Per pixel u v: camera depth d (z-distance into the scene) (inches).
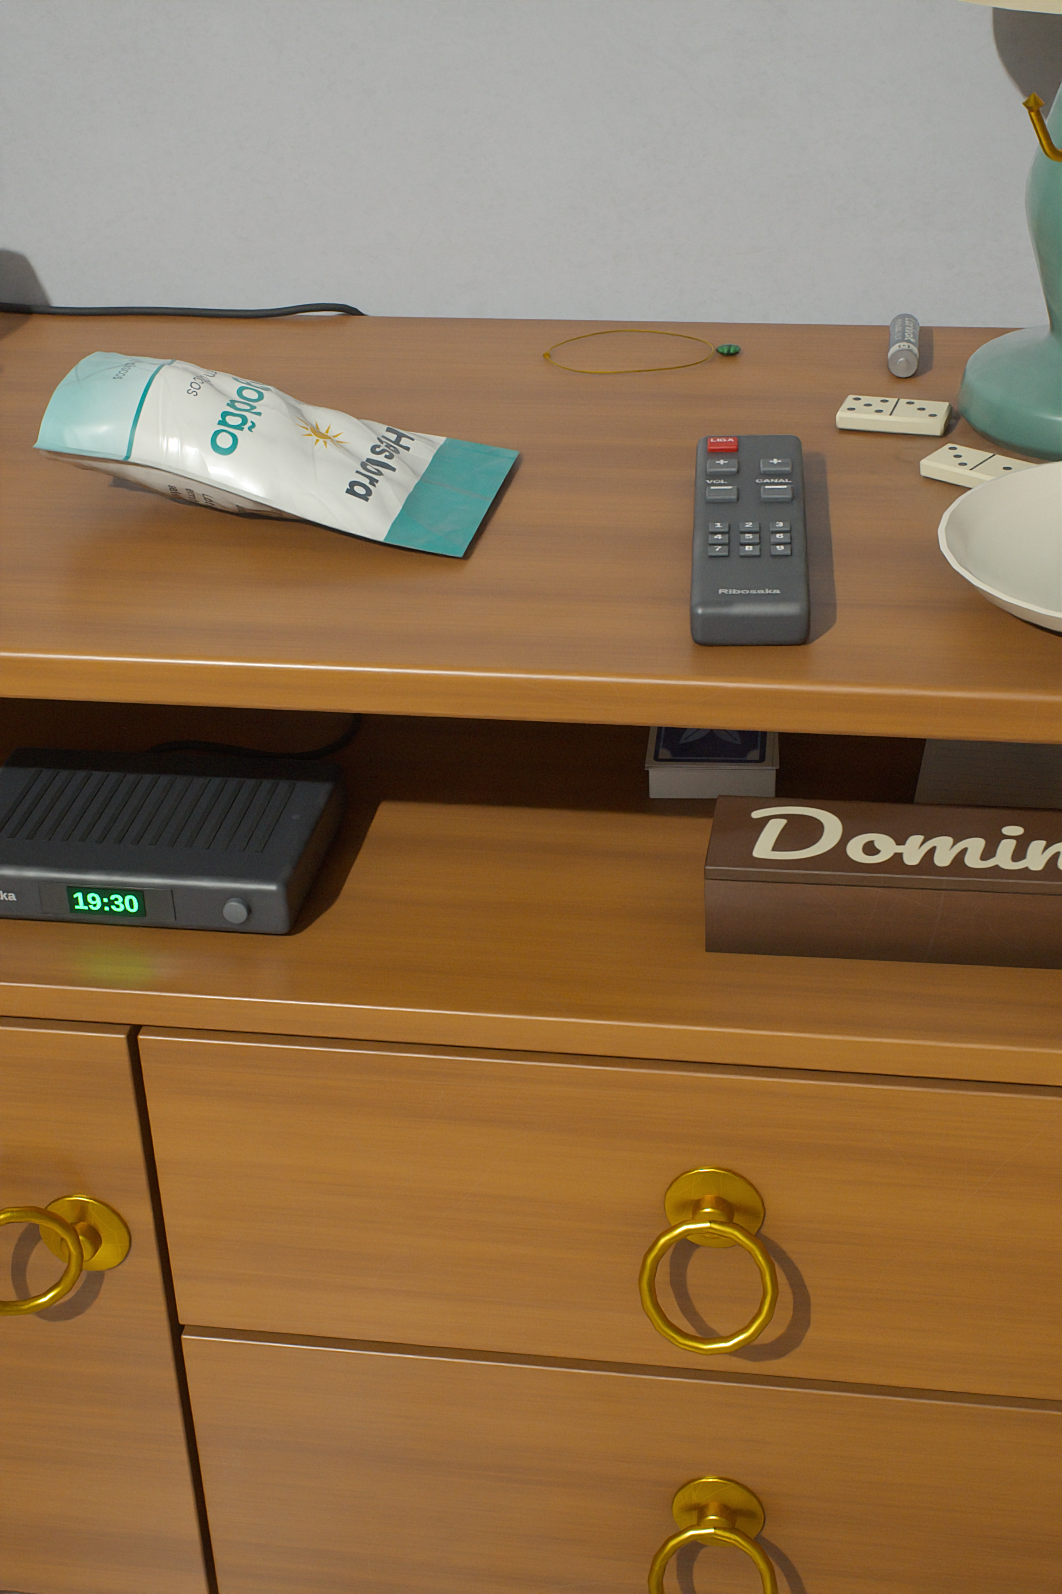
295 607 40.20
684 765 46.97
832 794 47.16
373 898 44.76
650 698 37.82
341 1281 44.84
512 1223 43.54
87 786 46.20
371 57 49.70
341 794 46.47
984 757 47.48
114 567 41.78
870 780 47.54
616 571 40.83
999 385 44.42
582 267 51.06
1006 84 47.90
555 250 50.98
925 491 43.01
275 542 42.36
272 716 50.72
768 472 42.08
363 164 50.78
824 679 37.36
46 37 50.61
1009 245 49.38
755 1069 41.38
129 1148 44.17
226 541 42.47
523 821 46.80
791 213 49.80
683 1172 42.36
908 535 41.53
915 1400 43.97
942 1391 44.10
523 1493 46.62
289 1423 46.76
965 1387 43.61
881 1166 41.62
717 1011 41.37
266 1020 42.42
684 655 38.21
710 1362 44.31
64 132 51.51
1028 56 47.58
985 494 40.86
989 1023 40.77
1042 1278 42.19
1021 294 49.81
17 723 50.93
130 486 44.65
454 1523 47.30
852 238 49.84
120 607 40.47
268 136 50.83
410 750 49.28
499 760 48.80
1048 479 41.46
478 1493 46.81
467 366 48.98
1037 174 43.15
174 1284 45.56
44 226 52.58
